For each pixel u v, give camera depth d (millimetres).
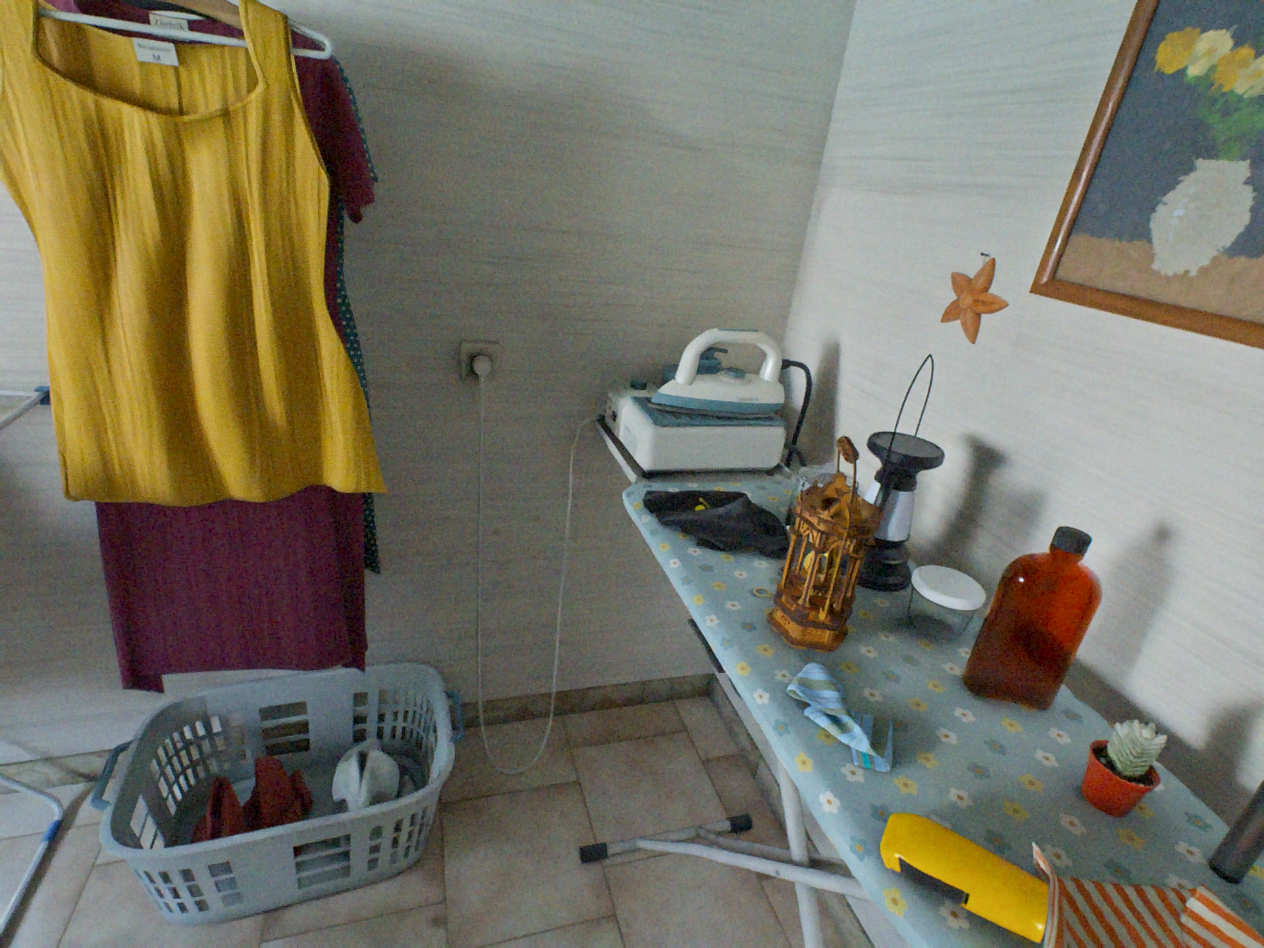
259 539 1203
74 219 865
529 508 1559
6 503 1240
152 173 876
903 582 954
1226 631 734
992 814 616
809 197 1443
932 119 1123
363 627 1354
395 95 1151
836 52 1335
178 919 1246
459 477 1476
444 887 1384
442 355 1355
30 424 1199
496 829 1514
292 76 873
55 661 1387
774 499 1188
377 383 1341
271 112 882
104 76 837
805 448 1491
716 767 1744
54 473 1242
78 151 842
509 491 1525
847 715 678
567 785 1641
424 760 1591
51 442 1220
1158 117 784
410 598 1566
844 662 791
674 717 1888
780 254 1478
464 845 1471
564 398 1470
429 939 1291
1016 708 754
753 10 1259
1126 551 831
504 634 1687
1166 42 776
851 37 1322
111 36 822
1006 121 987
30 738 1440
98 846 1386
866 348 1288
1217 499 739
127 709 1476
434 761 1488
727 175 1372
